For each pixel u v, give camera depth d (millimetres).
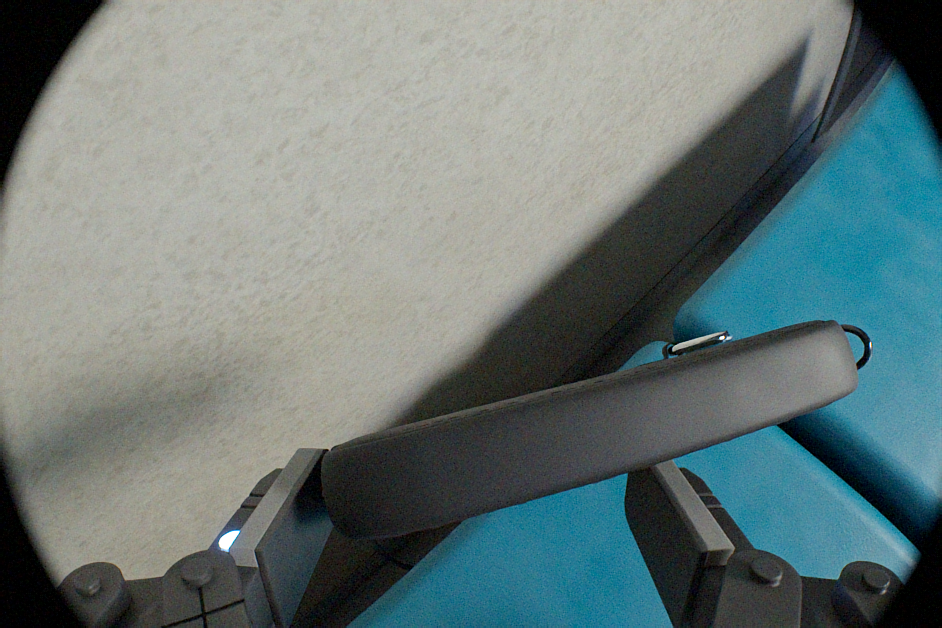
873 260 317
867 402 276
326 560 658
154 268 229
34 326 198
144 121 183
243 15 183
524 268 496
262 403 354
